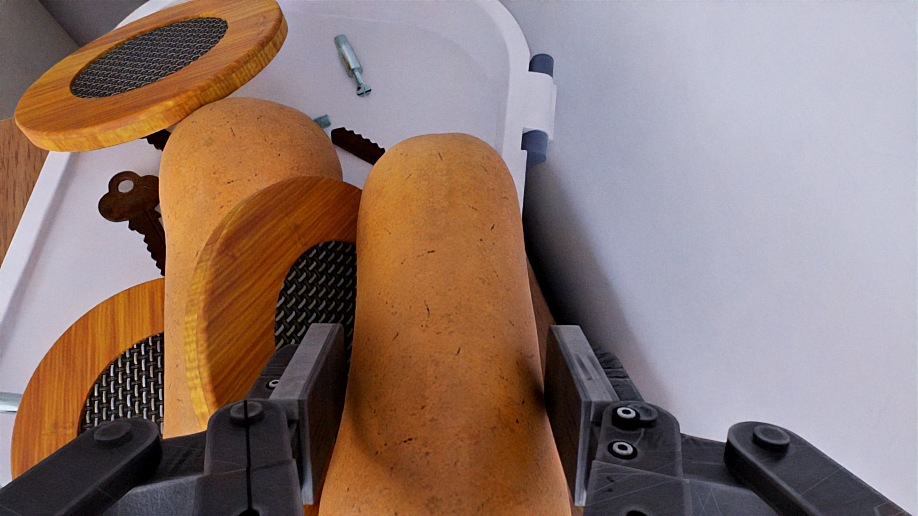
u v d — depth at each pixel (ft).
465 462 0.383
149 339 0.656
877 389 0.548
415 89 0.823
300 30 0.857
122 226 0.747
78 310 0.708
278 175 0.566
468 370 0.426
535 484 0.395
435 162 0.521
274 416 0.312
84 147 0.600
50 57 2.789
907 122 0.435
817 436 0.658
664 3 0.675
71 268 0.726
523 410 0.428
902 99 0.433
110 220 0.732
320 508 0.428
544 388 0.468
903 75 0.426
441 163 0.520
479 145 0.549
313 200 0.551
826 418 0.633
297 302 0.510
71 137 0.593
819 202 0.544
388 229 0.502
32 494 0.251
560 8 0.946
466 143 0.543
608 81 0.867
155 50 0.712
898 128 0.443
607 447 0.288
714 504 0.292
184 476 0.289
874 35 0.438
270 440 0.291
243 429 0.300
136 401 0.632
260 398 0.329
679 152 0.744
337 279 0.559
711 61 0.627
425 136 0.553
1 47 2.377
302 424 0.340
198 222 0.550
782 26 0.519
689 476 0.293
